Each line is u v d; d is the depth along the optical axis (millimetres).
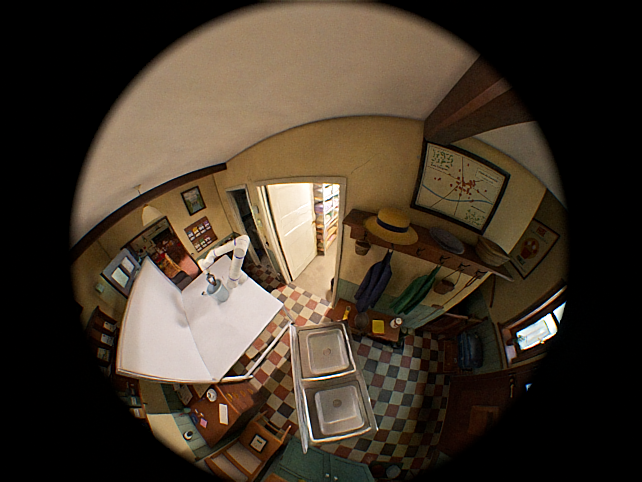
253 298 1331
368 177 655
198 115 146
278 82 150
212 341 779
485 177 204
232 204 1852
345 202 847
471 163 231
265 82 136
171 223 1124
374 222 627
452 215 458
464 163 261
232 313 1123
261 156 910
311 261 3000
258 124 445
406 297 958
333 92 230
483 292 721
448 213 471
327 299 2159
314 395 518
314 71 120
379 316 1395
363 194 743
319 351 987
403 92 144
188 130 187
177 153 291
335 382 602
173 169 444
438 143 292
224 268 1743
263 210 1406
